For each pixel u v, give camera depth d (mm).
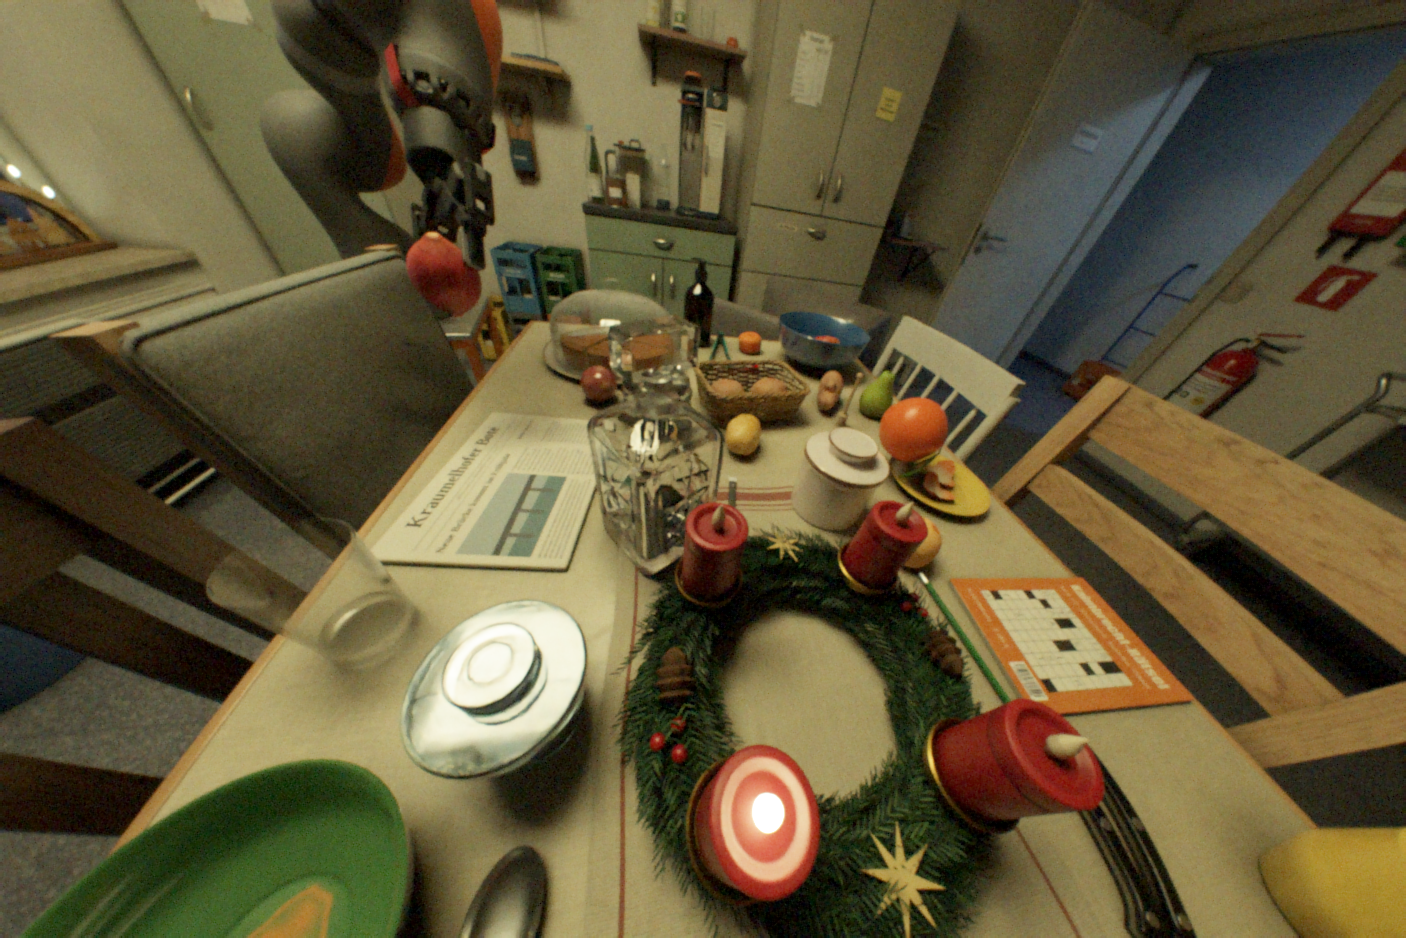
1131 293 3085
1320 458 1403
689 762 213
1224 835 264
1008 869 235
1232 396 1644
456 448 481
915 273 2529
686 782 207
